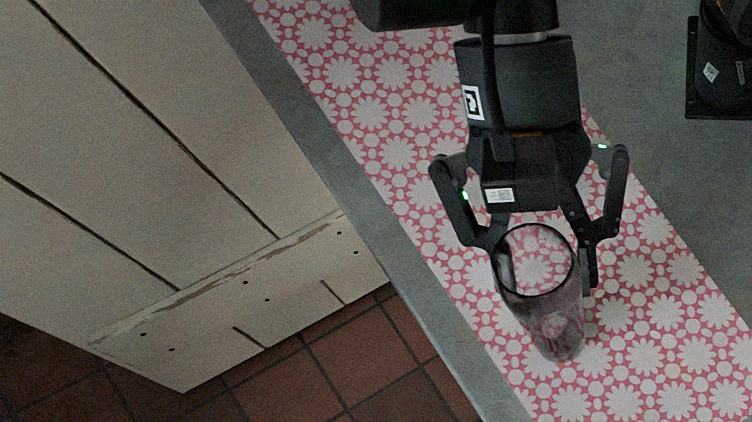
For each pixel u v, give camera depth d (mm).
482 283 666
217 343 1461
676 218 686
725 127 708
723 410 641
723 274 674
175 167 1096
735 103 697
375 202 687
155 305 1282
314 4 729
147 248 1188
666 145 703
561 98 500
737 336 656
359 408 1543
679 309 662
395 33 723
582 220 555
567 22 733
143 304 1279
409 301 665
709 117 706
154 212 1140
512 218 681
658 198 691
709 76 675
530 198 456
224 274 1297
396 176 689
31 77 910
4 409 1536
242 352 1526
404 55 718
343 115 703
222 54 998
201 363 1486
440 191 538
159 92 997
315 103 709
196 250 1241
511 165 454
